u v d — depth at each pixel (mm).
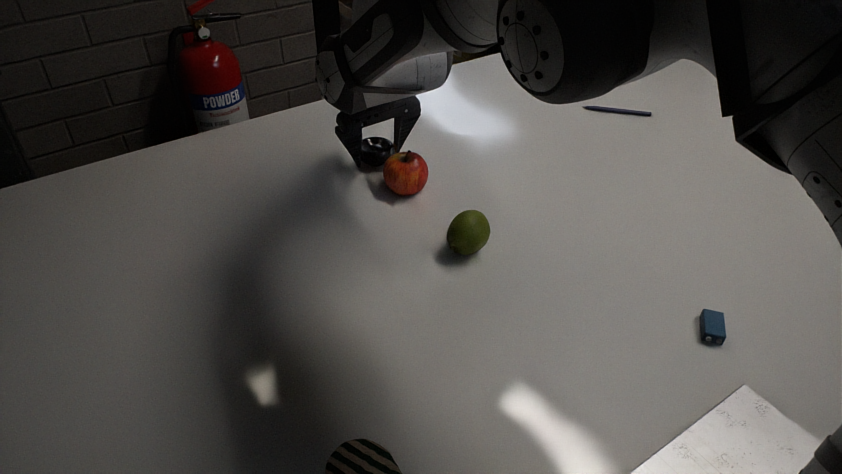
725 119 1190
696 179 1017
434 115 1185
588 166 1045
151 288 795
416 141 1105
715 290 804
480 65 1380
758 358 713
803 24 290
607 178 1016
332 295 789
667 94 1275
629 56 365
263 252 855
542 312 769
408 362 704
